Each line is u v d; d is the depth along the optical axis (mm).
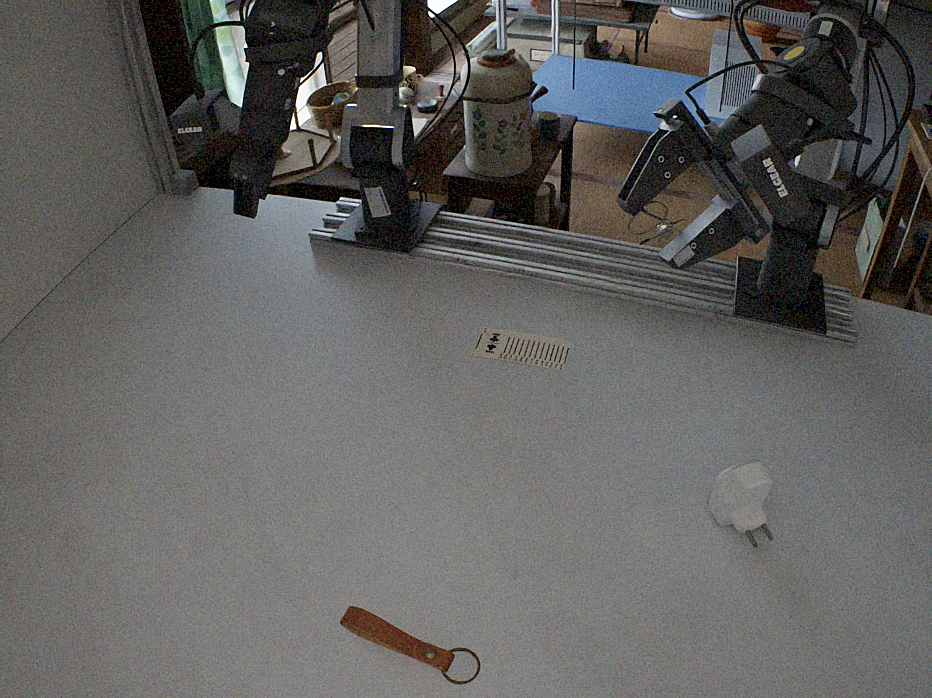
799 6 2011
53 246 1000
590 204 2556
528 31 3511
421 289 947
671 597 594
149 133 1122
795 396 762
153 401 817
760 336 841
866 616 548
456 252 973
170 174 1187
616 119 2599
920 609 541
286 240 1060
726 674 530
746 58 2387
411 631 589
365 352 861
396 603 611
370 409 791
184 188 1187
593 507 676
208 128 681
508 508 682
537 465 719
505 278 955
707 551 626
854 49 549
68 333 929
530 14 3440
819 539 619
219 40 2114
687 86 2859
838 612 557
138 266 1042
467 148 1829
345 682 553
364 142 924
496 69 1643
